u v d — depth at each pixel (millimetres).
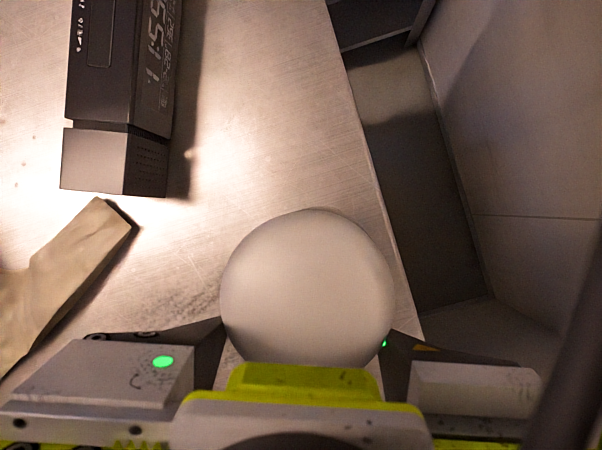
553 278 790
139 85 285
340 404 88
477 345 898
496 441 111
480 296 1218
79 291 359
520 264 927
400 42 1202
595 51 506
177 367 115
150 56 296
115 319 360
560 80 591
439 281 1225
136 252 356
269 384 90
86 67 280
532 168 745
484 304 1148
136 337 134
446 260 1221
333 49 335
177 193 351
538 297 883
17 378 370
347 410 86
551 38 583
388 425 83
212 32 342
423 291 1230
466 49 875
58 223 360
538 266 839
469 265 1217
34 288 342
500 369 125
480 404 118
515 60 695
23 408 97
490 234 1061
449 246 1218
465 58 894
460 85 967
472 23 812
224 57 342
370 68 1211
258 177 345
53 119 356
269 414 84
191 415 82
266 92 341
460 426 114
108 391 103
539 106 664
